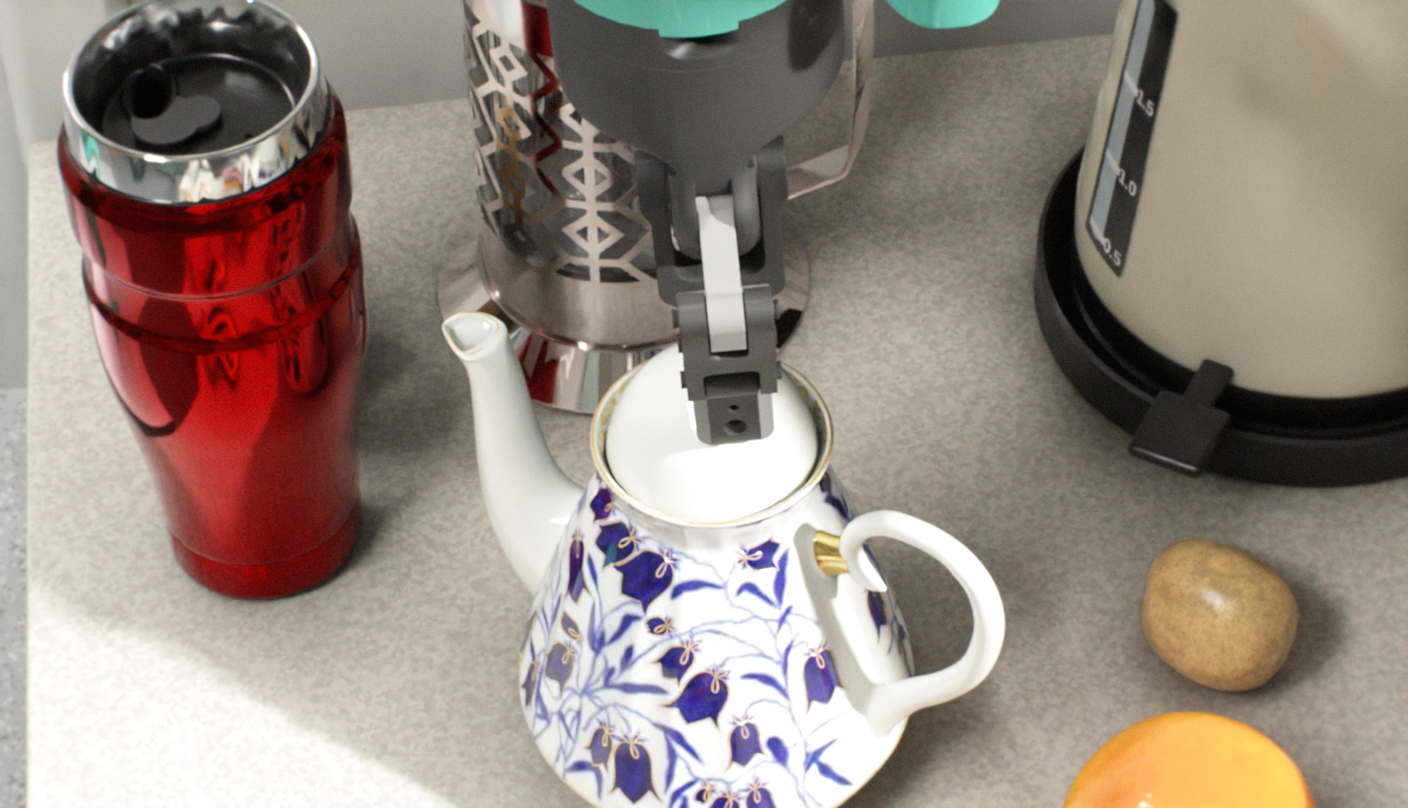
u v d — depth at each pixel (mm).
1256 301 1121
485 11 1101
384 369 1205
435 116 1295
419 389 1198
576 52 855
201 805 1078
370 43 1301
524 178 1142
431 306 1226
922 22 825
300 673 1113
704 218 877
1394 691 1099
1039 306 1208
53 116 1308
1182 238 1123
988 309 1219
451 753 1090
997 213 1253
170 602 1135
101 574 1144
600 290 1167
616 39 839
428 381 1201
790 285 1219
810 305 1223
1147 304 1150
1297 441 1143
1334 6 1043
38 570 1146
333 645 1121
